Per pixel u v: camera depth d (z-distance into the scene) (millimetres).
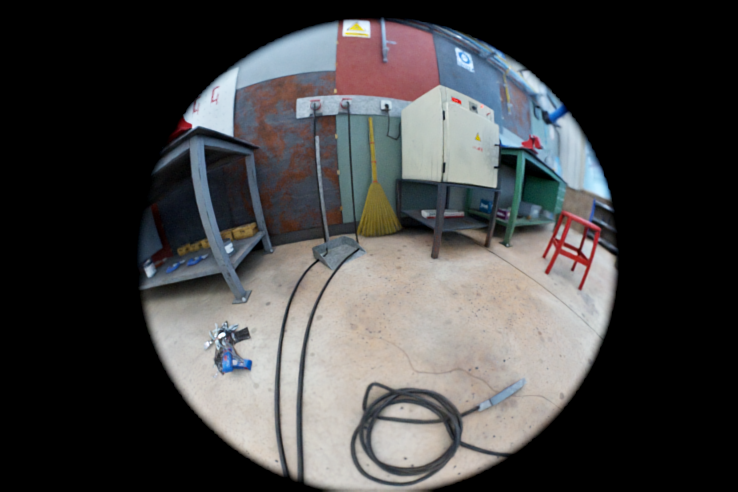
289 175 1025
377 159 1164
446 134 643
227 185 861
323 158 1046
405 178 1192
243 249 750
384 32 460
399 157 1200
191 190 711
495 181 850
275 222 1154
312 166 1050
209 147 355
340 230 1361
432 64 750
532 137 619
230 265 574
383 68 739
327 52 543
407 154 1067
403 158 1141
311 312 594
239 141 545
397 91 887
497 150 739
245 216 1036
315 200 1183
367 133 1037
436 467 126
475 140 677
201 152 303
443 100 562
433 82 872
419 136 858
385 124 1029
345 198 1249
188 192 701
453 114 578
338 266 898
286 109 753
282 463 112
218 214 926
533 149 666
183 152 242
